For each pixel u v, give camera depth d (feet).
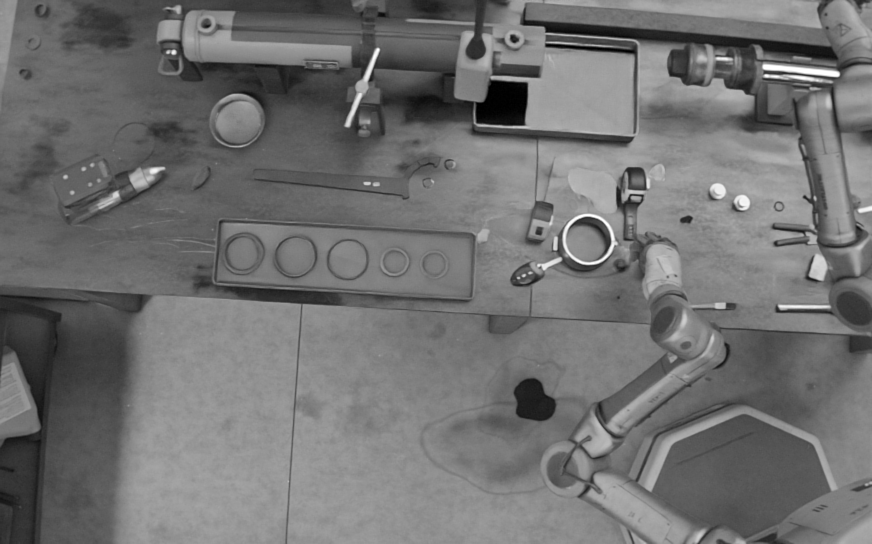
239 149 6.342
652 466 7.958
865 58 4.607
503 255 6.265
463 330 8.904
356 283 6.230
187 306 8.919
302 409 8.812
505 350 8.884
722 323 6.219
